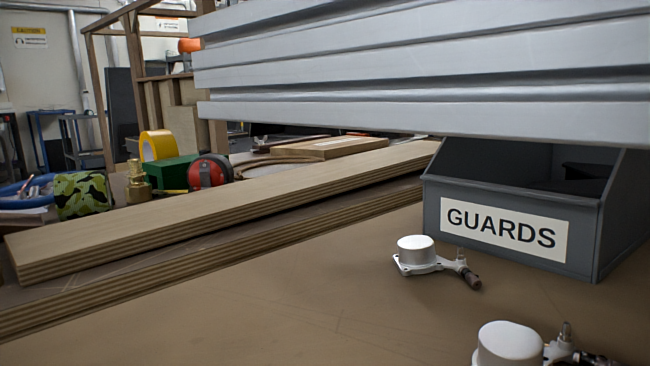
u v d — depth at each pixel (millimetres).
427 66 118
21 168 5450
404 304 276
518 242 326
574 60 91
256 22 178
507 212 328
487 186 329
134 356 236
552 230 305
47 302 313
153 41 6370
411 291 293
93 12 5741
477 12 105
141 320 273
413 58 121
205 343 245
